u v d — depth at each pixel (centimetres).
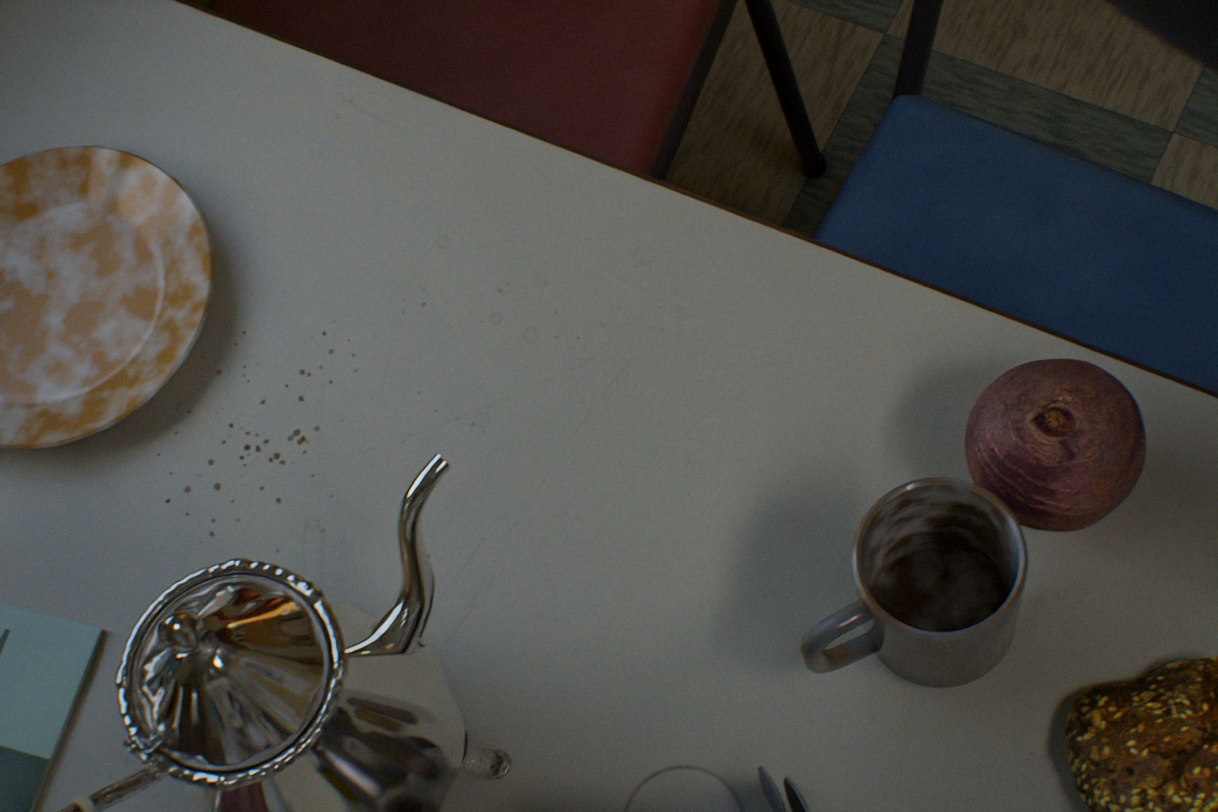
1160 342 135.1
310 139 119.6
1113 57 198.1
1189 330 135.1
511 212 115.5
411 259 115.3
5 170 119.7
